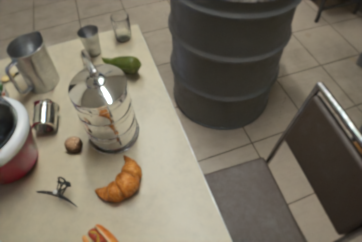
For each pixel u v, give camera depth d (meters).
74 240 0.654
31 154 0.724
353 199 0.694
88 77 0.669
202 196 0.718
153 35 2.274
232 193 1.013
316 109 0.786
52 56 1.040
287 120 1.766
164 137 0.824
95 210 0.698
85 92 0.649
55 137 0.828
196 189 0.729
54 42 2.257
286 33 1.311
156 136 0.826
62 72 0.988
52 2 2.622
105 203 0.709
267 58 1.334
